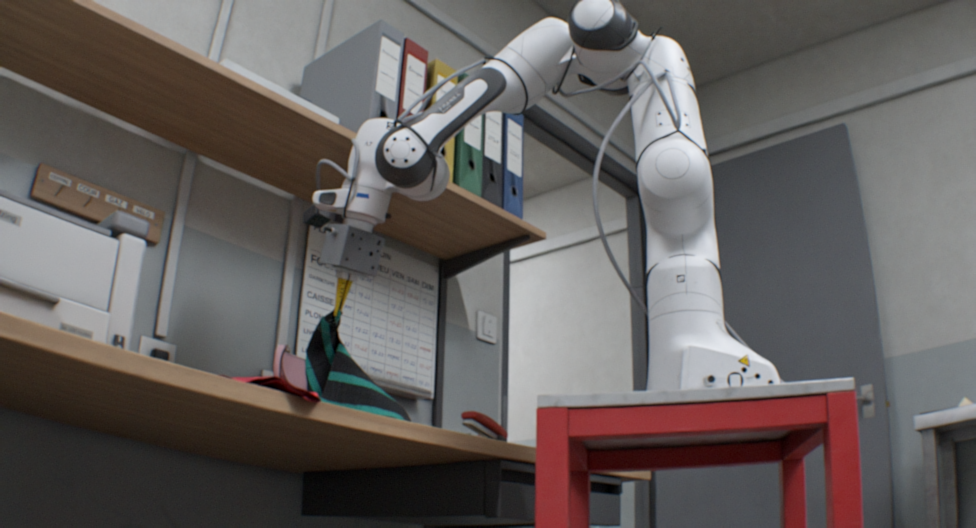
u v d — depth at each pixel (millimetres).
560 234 4322
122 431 1294
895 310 2588
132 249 1053
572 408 947
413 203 1877
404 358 2011
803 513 1152
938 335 2451
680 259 1130
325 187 1803
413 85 1803
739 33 3077
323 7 2068
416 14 2387
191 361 1551
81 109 1458
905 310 2562
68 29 1216
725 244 2945
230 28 1813
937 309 2479
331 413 1059
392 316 2013
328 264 1363
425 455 1312
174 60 1328
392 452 1292
